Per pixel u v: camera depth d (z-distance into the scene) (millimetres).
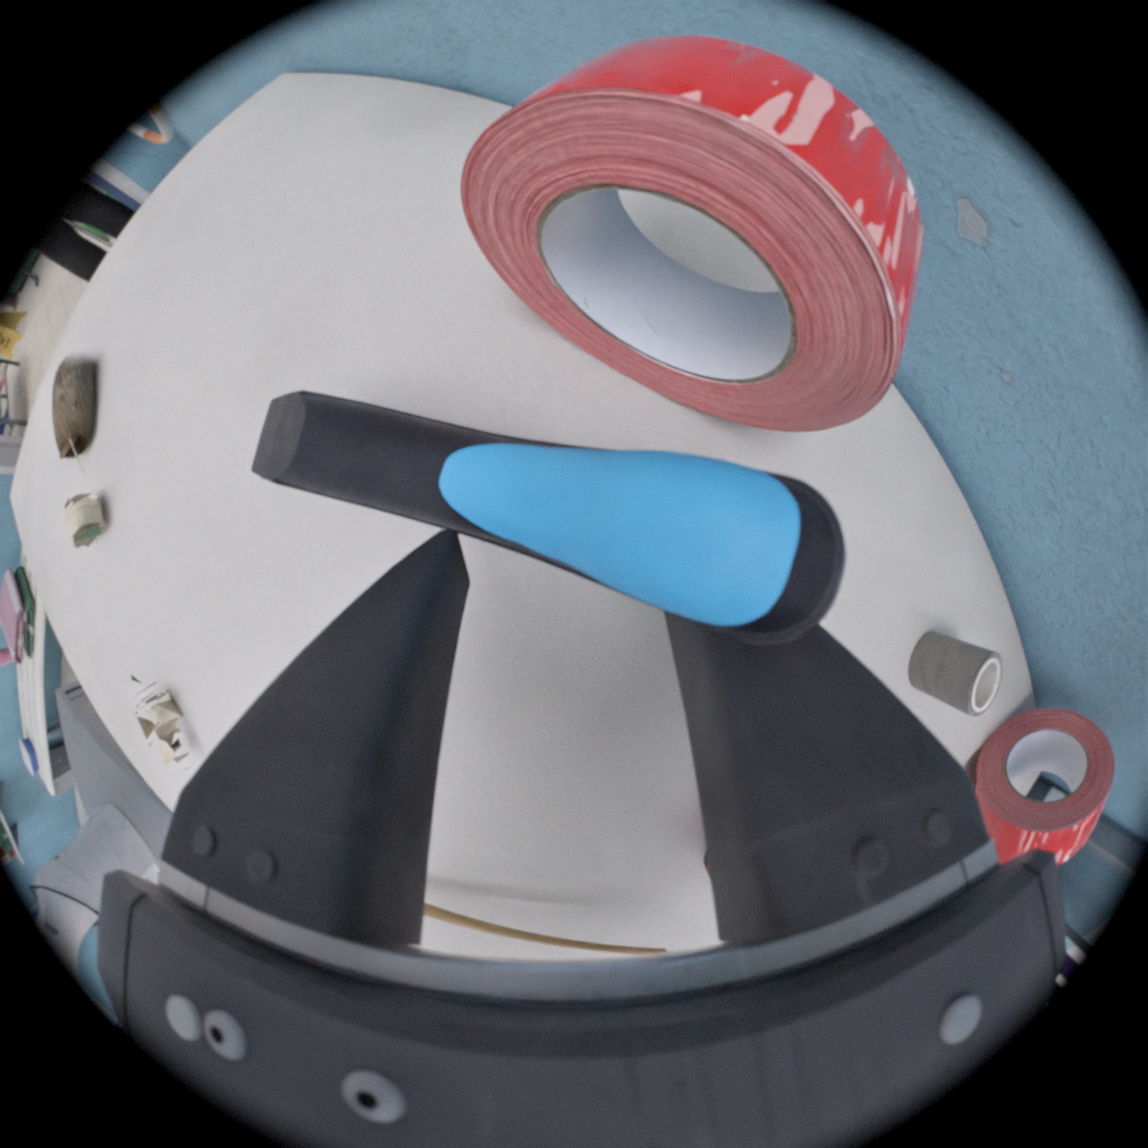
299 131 121
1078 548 106
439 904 195
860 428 167
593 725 181
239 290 143
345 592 169
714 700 57
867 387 78
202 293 140
